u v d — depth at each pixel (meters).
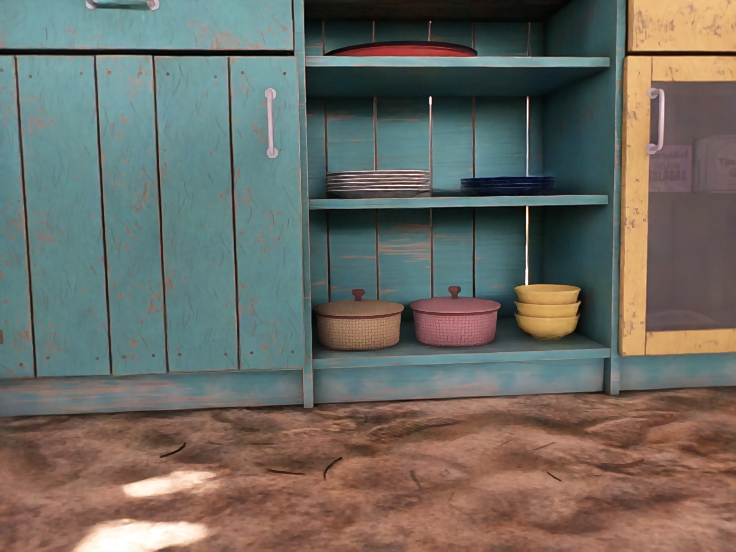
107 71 1.338
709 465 1.125
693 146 1.472
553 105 1.813
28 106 1.330
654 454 1.175
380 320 1.522
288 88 1.373
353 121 1.845
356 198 1.555
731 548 0.860
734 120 1.475
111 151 1.353
